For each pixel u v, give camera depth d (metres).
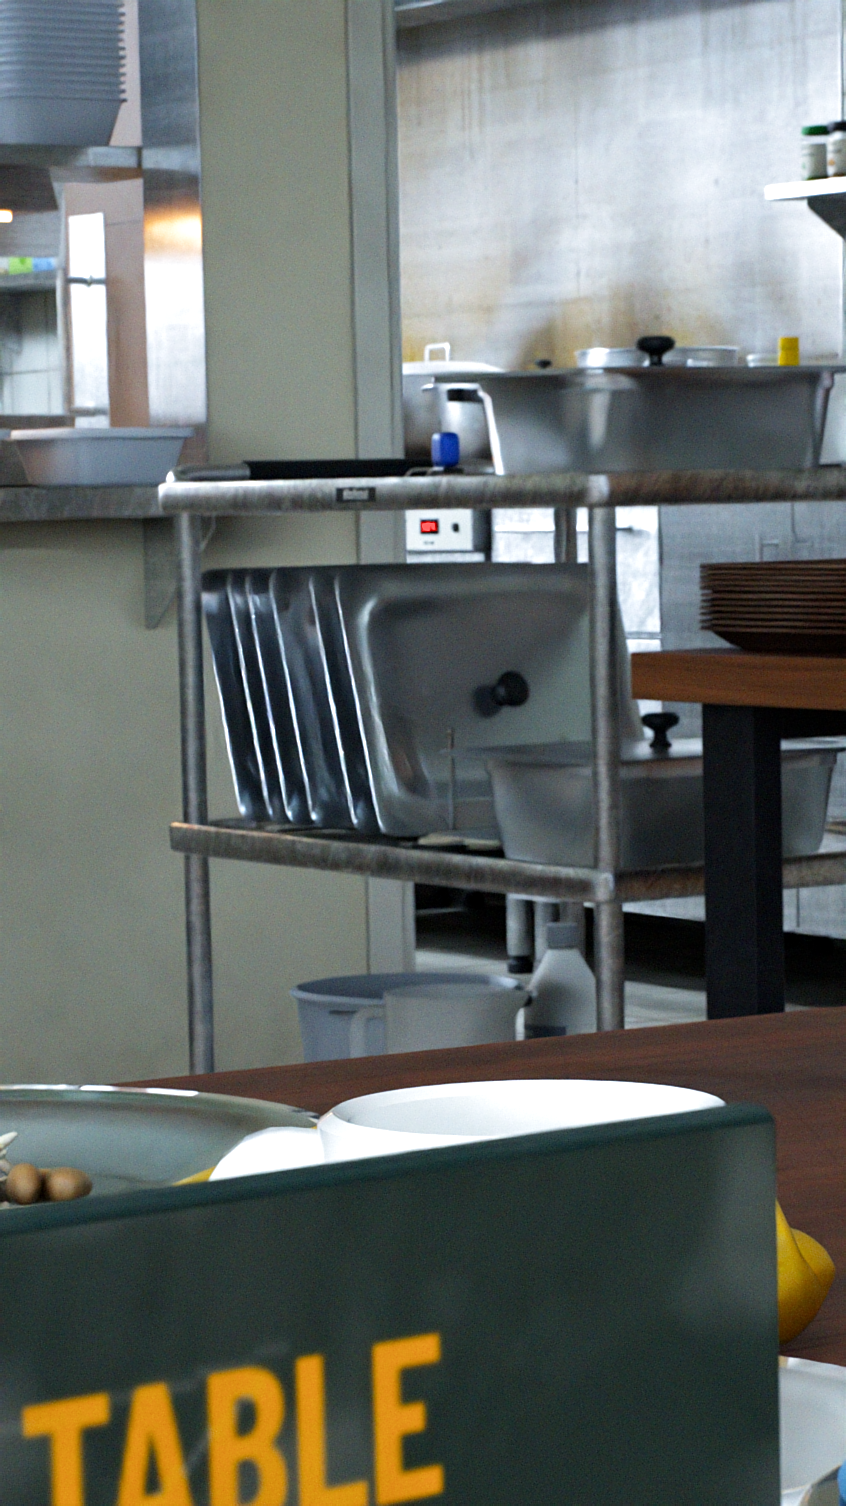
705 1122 0.219
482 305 9.139
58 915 5.749
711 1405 0.220
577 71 8.789
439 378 3.905
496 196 9.067
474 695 4.179
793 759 3.872
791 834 3.888
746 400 3.821
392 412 5.971
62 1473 0.195
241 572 4.320
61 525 5.714
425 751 4.135
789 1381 0.608
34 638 5.703
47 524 5.703
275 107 5.848
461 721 4.164
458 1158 0.209
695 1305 0.219
